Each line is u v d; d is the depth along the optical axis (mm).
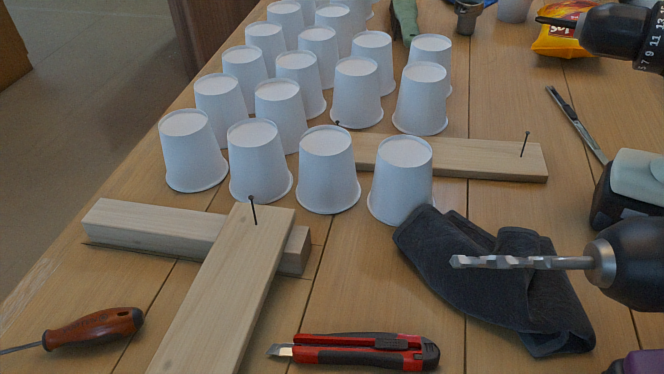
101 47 2868
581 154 565
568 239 468
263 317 412
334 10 740
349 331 400
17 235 1732
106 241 477
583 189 520
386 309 415
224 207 516
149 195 533
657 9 359
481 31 821
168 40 2914
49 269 459
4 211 1828
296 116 563
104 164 2025
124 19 3174
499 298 385
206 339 352
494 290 389
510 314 379
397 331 399
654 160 445
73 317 418
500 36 804
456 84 692
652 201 429
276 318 411
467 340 391
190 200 525
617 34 371
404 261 454
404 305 417
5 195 1896
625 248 201
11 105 2403
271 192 514
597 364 372
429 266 422
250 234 428
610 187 455
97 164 2027
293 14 731
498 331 396
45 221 1781
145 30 3033
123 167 572
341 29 724
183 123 520
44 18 3226
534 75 705
